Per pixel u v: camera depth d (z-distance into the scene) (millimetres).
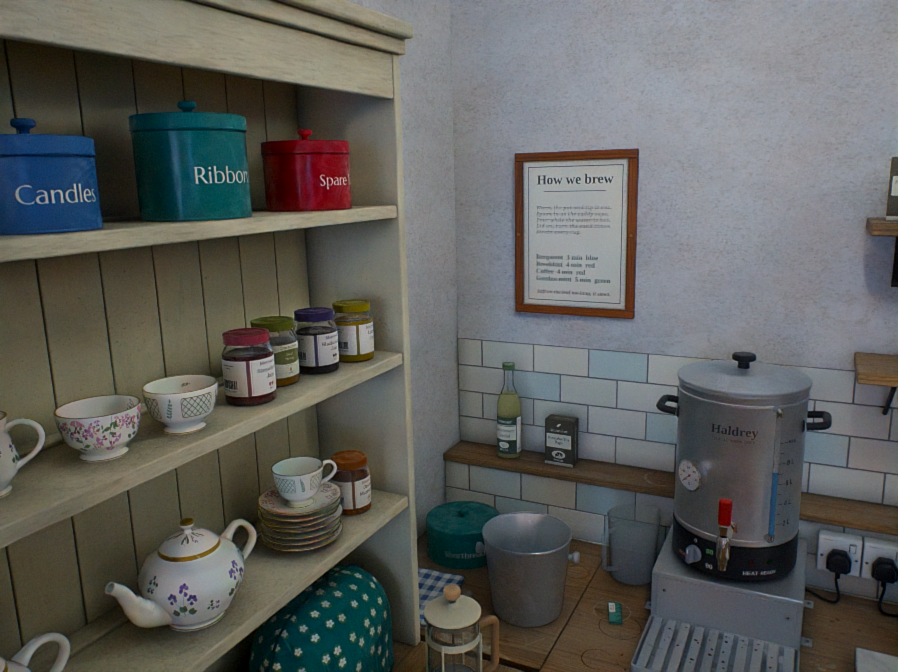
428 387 1968
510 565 1528
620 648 1490
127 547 1101
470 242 2032
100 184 1016
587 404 1961
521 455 2038
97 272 1022
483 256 2023
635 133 1777
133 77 1054
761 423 1405
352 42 1159
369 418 1449
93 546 1048
